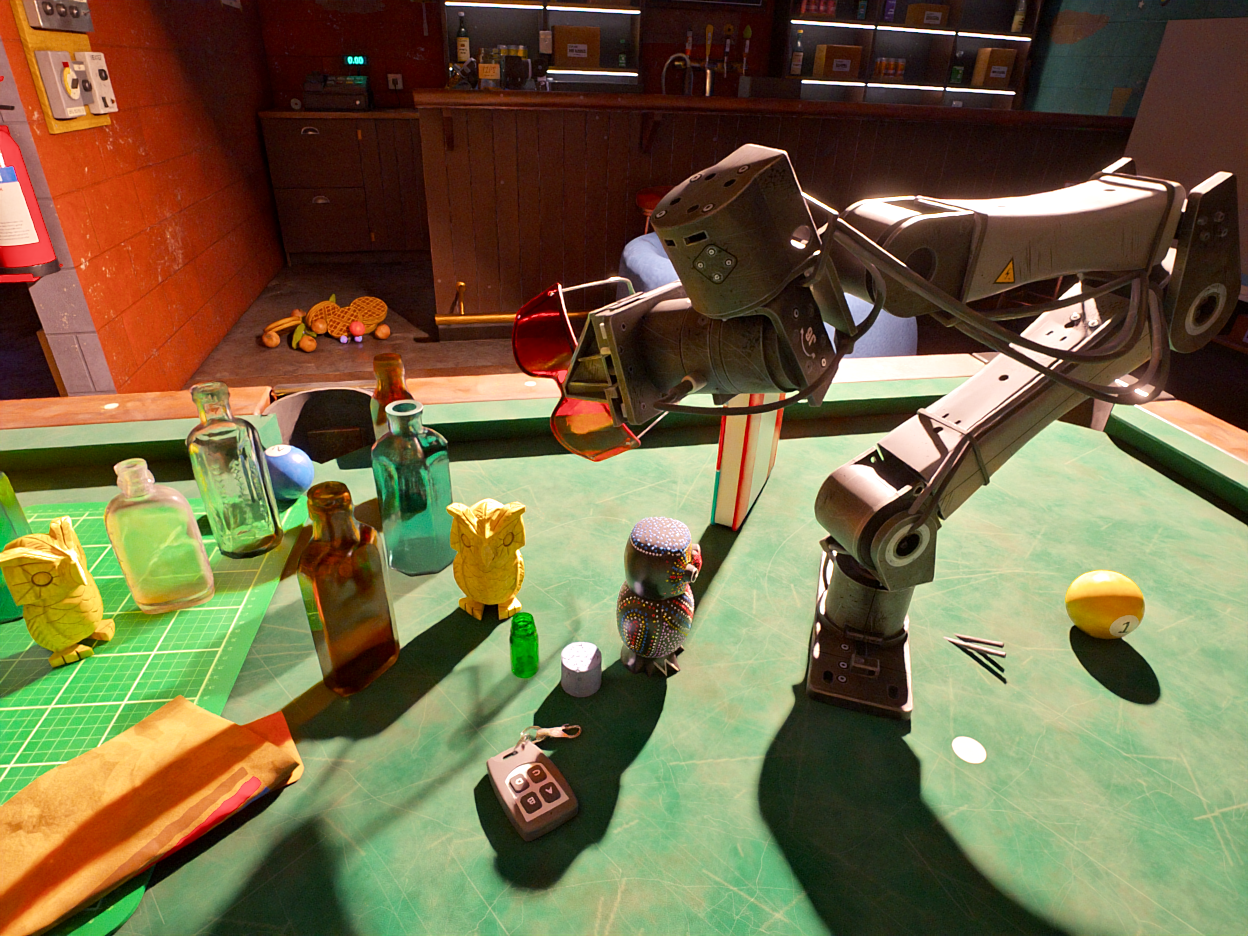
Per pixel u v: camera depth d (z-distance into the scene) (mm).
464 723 488
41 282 2084
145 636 544
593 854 409
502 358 3213
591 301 3408
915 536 497
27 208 1875
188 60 3096
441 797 438
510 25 4608
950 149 3379
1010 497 780
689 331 421
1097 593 558
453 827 420
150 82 2687
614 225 3247
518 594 611
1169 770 468
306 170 4287
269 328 3241
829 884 397
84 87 2086
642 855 409
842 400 906
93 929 356
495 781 435
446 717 492
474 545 539
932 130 3315
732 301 368
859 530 492
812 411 918
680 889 392
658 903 385
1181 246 443
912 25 4849
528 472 795
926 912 384
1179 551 697
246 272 3769
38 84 1919
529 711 500
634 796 443
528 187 3089
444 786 445
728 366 408
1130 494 795
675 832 422
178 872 389
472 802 435
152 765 428
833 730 493
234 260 3582
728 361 406
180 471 773
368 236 4552
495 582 558
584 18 4672
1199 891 395
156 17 2770
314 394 873
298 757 453
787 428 915
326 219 4449
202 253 3142
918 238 384
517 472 794
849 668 531
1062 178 3571
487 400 866
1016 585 642
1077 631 589
